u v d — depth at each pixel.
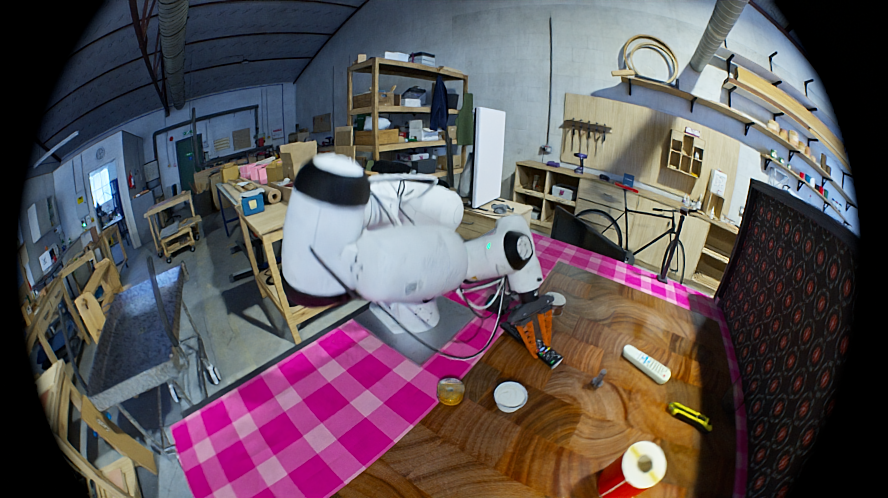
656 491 0.274
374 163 2.940
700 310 0.781
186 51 2.780
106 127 2.360
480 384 0.607
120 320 0.714
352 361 0.659
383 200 0.491
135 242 3.112
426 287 0.358
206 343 1.580
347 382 0.597
